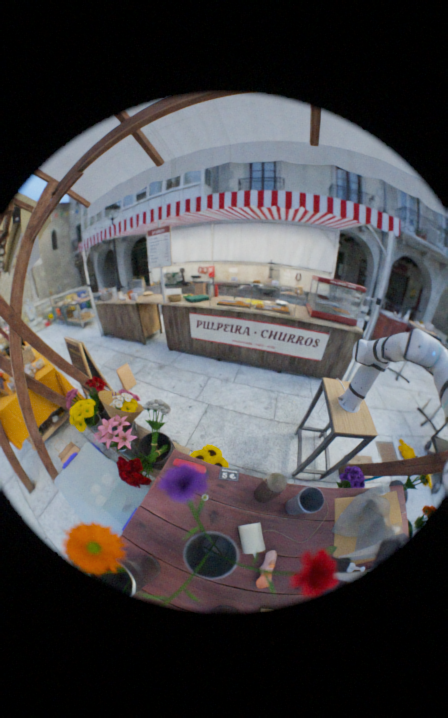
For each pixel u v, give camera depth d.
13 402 0.591
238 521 0.383
